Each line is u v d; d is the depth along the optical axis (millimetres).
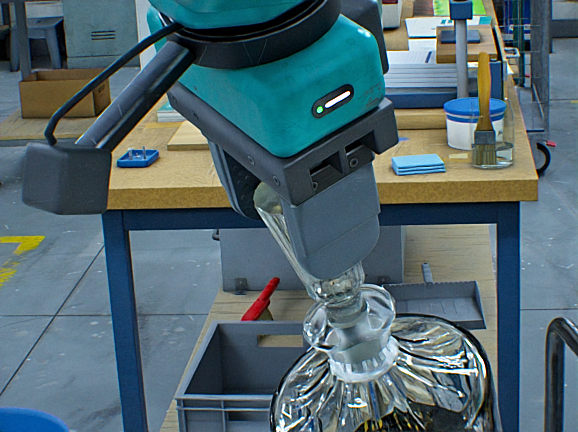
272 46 500
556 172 5408
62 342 3983
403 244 3783
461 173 2378
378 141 534
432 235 4050
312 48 506
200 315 4136
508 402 2487
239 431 2672
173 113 2854
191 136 2681
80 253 4753
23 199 492
